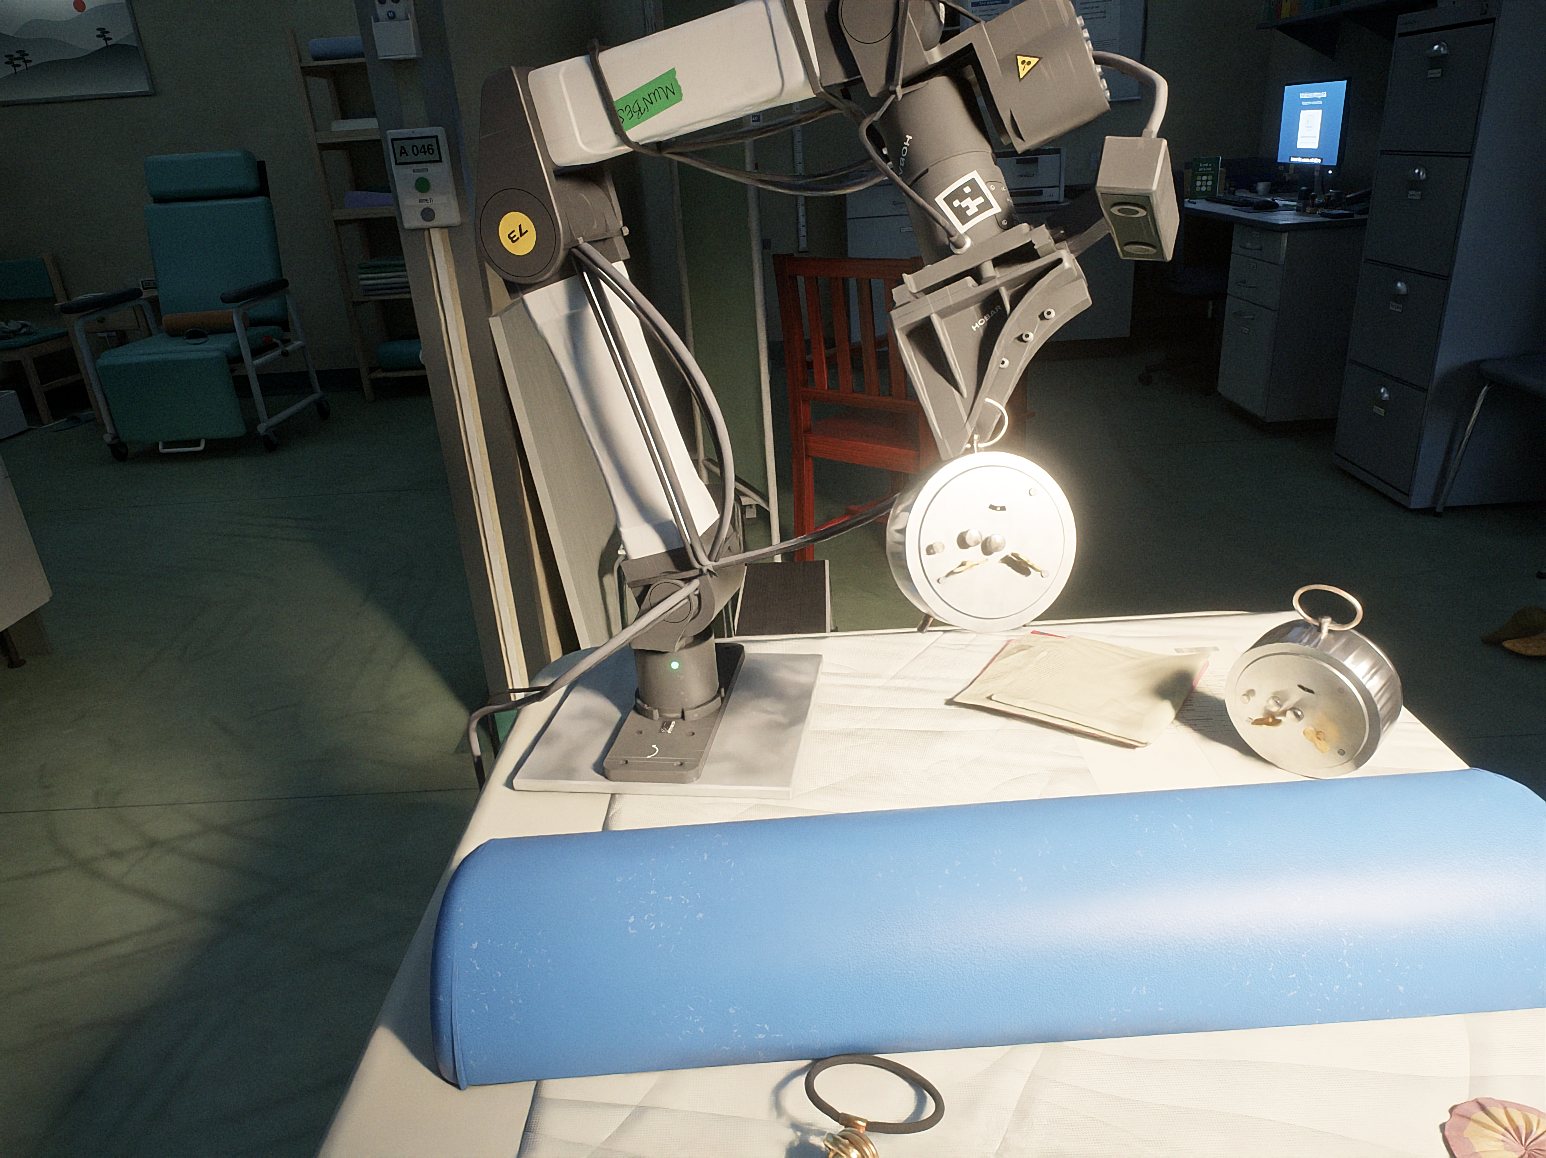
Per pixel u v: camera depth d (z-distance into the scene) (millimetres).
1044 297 562
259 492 3983
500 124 638
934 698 843
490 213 663
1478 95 2613
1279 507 3145
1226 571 2740
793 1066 519
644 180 3918
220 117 5208
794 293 2595
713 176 2603
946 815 576
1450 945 515
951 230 547
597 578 2194
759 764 752
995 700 811
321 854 1865
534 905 534
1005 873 535
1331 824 547
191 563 3304
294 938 1666
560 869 551
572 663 942
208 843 1917
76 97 5166
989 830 559
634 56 620
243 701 2422
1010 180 4865
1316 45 4457
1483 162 2649
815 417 4489
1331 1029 519
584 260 653
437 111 1673
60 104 5188
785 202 5350
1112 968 515
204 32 5060
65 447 4865
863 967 515
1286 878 527
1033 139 581
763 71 599
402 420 4932
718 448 643
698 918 526
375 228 5411
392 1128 502
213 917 1726
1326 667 669
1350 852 534
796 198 5330
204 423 4417
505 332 1823
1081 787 719
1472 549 2769
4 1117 1381
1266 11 4506
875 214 4955
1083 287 600
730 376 2795
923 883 533
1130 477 3490
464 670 2495
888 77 569
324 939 1659
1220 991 515
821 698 854
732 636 2113
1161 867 533
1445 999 517
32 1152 1328
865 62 570
